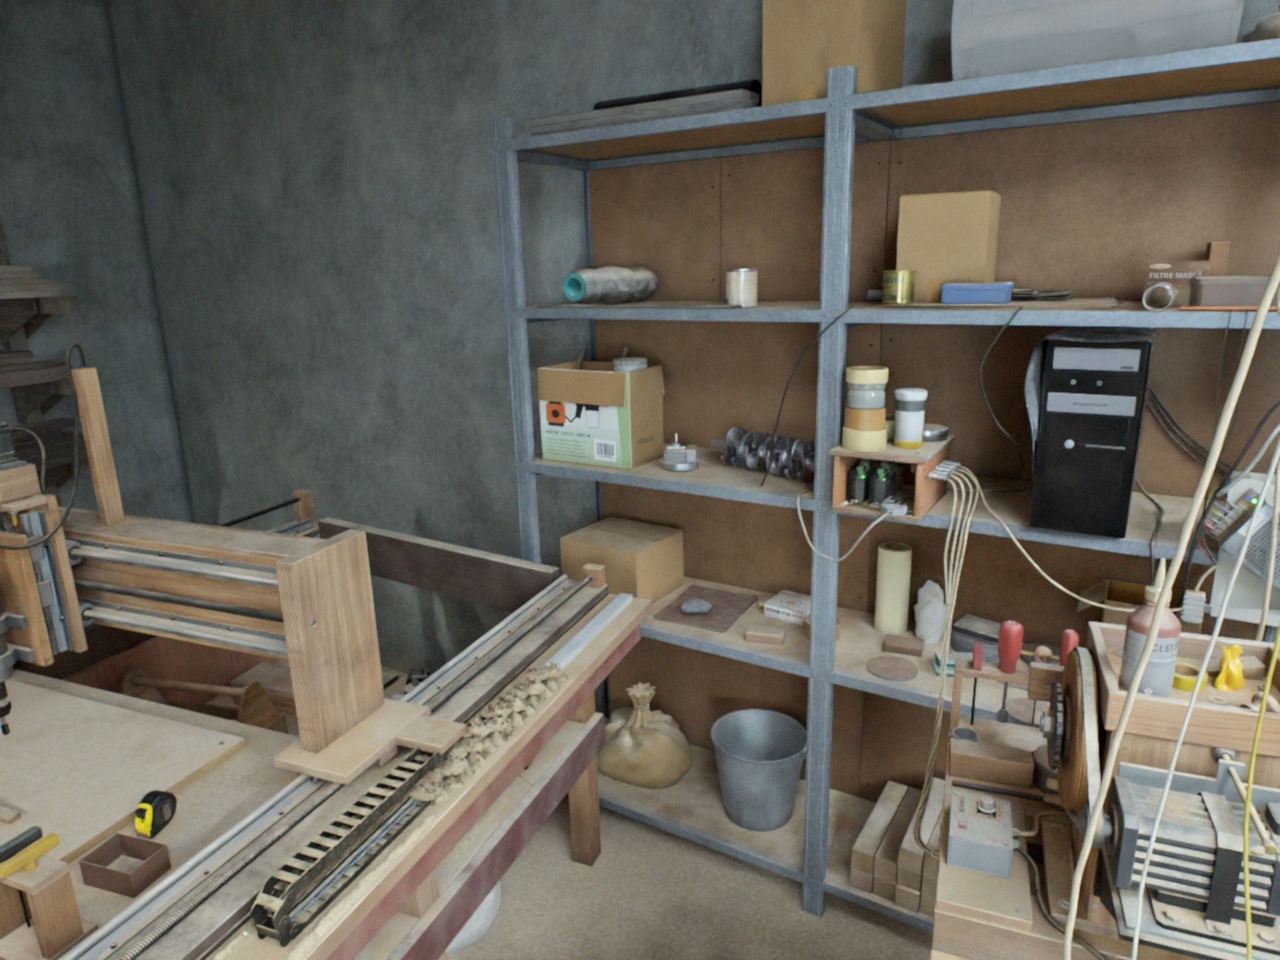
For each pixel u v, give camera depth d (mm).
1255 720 1018
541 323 2950
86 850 1379
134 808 1461
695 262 2546
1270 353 1852
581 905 2410
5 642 1563
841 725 2643
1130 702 584
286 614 1398
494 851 1932
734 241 2463
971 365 2191
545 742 1855
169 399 4330
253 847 1318
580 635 2066
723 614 2506
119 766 1588
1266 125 1767
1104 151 1929
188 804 1497
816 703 2192
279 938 1147
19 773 1573
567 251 2822
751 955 2221
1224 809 970
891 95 1757
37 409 3678
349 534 1511
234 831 1311
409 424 3432
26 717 1775
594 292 2394
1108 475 1679
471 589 2590
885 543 2364
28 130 3603
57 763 1603
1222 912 941
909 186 2171
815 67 1912
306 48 3254
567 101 2689
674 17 2435
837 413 1980
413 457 3465
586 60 2619
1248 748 1029
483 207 2969
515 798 2099
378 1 3009
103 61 3884
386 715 1577
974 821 1299
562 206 2791
